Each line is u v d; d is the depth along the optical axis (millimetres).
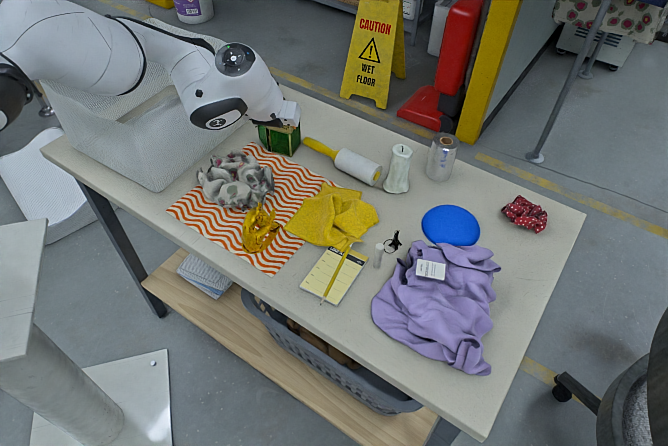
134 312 1832
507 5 1936
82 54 607
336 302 877
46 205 2070
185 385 1648
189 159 1102
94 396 1352
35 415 1565
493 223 1017
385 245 976
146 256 2007
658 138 2549
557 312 1849
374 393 1115
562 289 1918
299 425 1564
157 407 1586
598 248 2057
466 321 789
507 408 1606
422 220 1018
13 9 557
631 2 2025
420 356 818
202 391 1634
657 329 986
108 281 1924
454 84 2363
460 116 2420
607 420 1101
